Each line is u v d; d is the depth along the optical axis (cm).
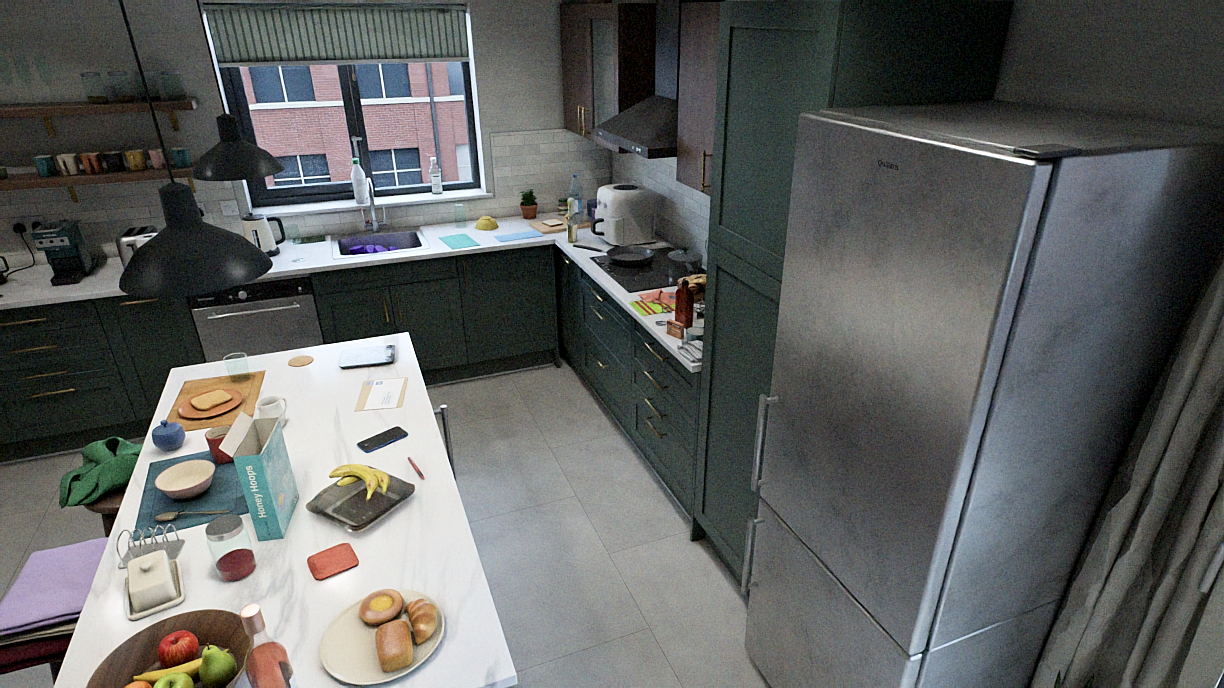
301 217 425.9
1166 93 161.0
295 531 189.5
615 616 280.2
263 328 387.7
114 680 143.0
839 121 163.8
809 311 186.9
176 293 124.0
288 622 161.5
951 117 165.1
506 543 318.3
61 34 349.7
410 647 150.2
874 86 185.6
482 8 417.6
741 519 270.9
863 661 191.4
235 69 397.4
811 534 204.8
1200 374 148.5
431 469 215.1
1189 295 154.2
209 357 383.1
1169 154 131.9
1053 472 162.8
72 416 370.9
